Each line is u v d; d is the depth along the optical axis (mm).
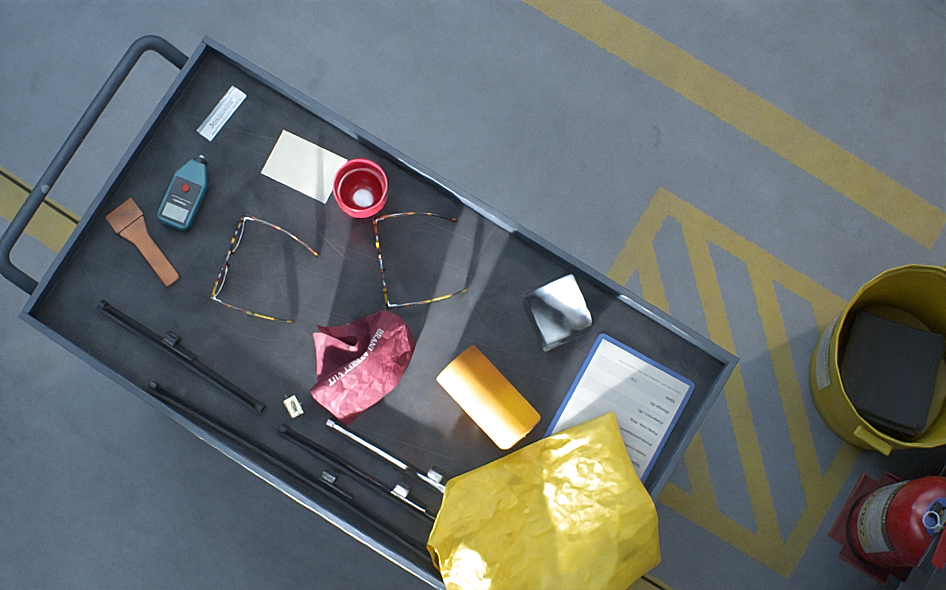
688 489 3212
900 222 3315
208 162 2449
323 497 2355
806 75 3374
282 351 2395
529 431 2374
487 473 2340
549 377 2389
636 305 2383
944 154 3343
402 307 2408
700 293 3286
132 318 2404
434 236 2428
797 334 3271
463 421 2376
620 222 3314
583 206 3320
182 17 3396
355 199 2432
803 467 3220
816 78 3373
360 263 2420
